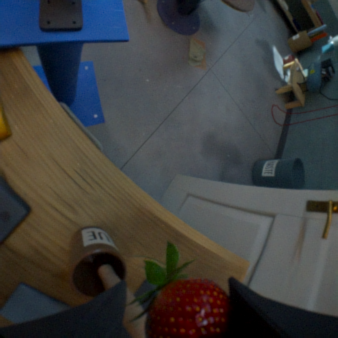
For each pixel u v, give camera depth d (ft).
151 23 4.856
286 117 8.213
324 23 12.821
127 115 3.630
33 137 0.629
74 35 0.809
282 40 11.808
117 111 3.517
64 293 0.416
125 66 3.961
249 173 5.419
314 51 11.578
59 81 1.656
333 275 0.843
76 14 0.813
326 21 12.643
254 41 8.669
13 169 0.526
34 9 0.693
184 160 4.129
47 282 0.402
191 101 4.883
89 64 3.383
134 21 4.504
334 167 4.540
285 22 14.168
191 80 5.134
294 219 1.524
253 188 2.267
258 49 8.663
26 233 0.454
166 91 4.472
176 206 2.893
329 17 12.337
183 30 5.468
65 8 0.779
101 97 3.390
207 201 2.628
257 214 1.902
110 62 3.749
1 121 0.516
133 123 3.657
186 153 4.233
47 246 0.484
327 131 5.860
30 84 0.684
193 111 4.813
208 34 6.377
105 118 3.309
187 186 3.229
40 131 0.658
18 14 0.634
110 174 0.802
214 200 2.522
